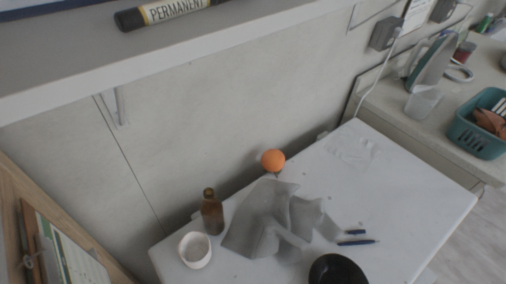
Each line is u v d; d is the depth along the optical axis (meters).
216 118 0.726
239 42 0.228
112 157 0.588
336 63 0.949
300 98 0.940
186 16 0.227
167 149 0.680
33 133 0.455
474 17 1.669
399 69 1.278
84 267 0.466
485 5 1.660
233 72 0.661
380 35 0.957
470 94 1.144
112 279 0.774
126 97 0.522
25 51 0.183
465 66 1.258
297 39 0.737
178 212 0.893
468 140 0.890
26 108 0.158
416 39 1.286
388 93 1.143
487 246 1.580
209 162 0.830
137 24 0.201
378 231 0.764
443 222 0.785
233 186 1.026
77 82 0.167
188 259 0.693
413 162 0.943
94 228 0.688
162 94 0.570
